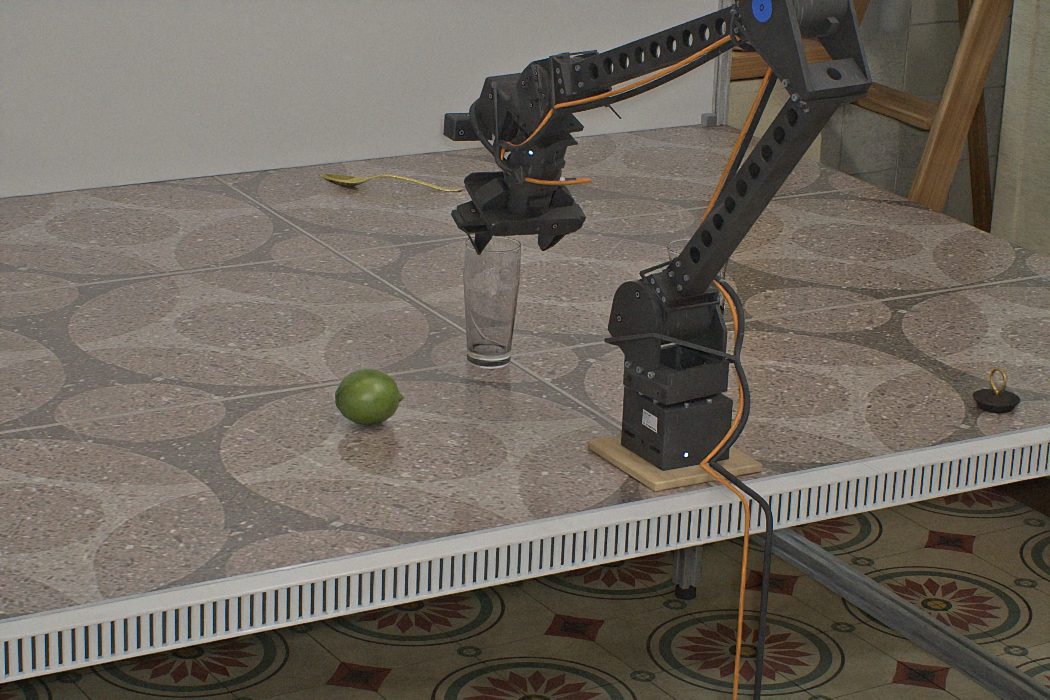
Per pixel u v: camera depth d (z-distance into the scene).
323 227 3.543
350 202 3.664
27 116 3.598
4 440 2.753
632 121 4.105
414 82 3.887
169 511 2.589
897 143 5.360
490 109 2.888
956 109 4.666
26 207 3.578
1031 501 4.847
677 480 2.697
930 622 3.840
